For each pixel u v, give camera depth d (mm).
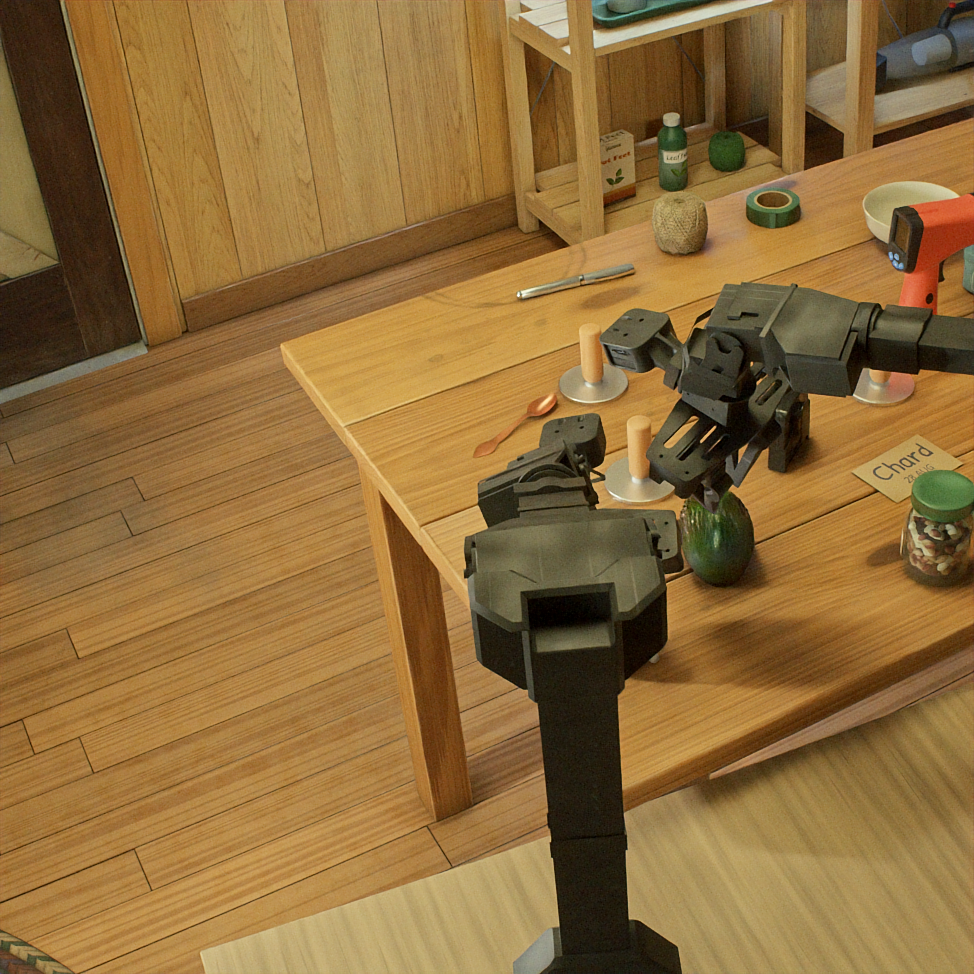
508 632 769
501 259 3259
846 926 1106
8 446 2882
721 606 1310
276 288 3176
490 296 1732
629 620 741
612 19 2851
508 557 790
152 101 2844
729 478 1210
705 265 1745
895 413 1499
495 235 3341
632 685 1247
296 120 3004
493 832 2072
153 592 2519
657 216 1748
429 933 1137
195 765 2212
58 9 2667
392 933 1139
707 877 1154
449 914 1149
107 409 2949
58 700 2338
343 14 2927
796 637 1272
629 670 787
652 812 1209
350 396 1602
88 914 2014
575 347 1636
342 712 2273
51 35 2686
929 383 1533
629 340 1200
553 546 794
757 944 1102
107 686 2354
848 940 1097
